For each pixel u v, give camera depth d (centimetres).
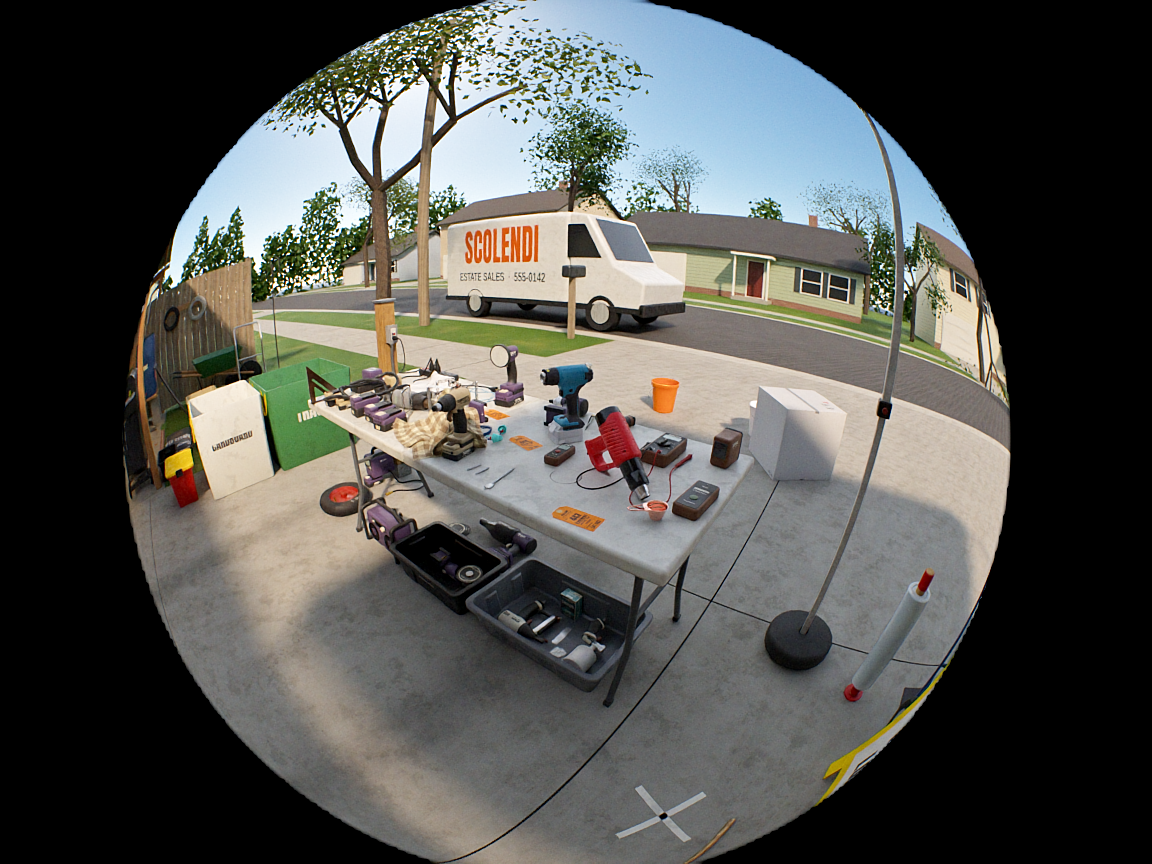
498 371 520.0
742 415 395.4
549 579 174.9
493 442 140.6
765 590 176.1
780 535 215.6
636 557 88.3
